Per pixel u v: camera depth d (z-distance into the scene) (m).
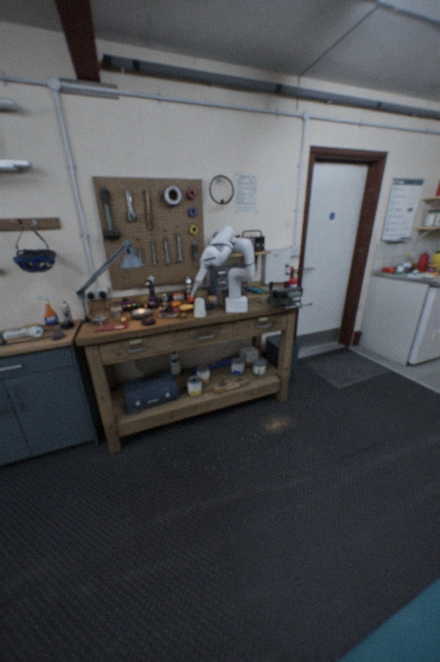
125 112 1.459
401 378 2.204
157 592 0.952
